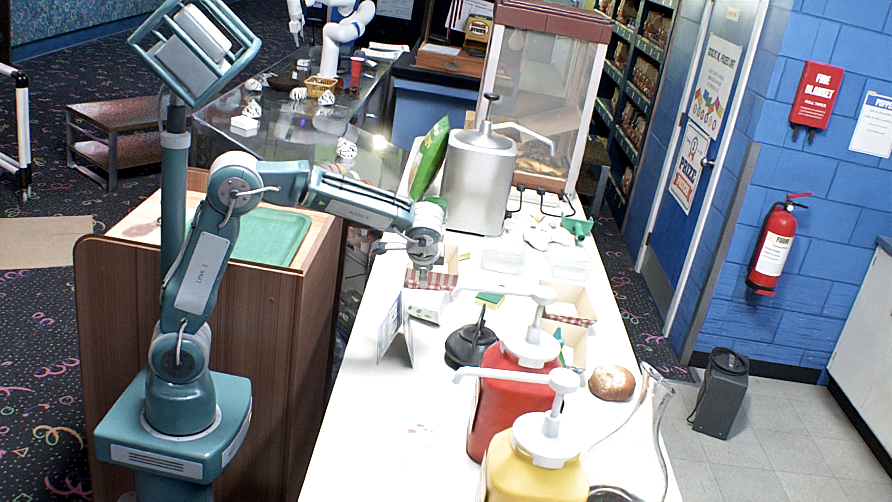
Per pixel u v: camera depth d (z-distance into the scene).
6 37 7.052
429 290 1.695
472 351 1.501
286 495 1.906
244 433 1.539
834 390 3.640
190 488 1.479
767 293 3.332
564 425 1.024
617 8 6.912
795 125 3.189
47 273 3.497
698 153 3.957
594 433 1.392
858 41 3.020
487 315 1.766
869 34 3.004
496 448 1.029
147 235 1.832
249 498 1.918
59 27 8.005
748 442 3.156
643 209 4.884
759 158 3.261
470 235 2.211
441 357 1.561
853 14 2.976
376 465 1.213
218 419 1.486
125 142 4.994
